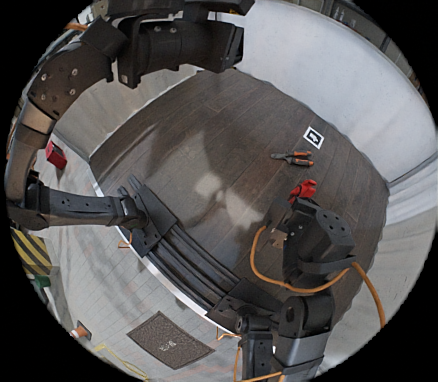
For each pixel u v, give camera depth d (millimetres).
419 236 172
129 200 350
